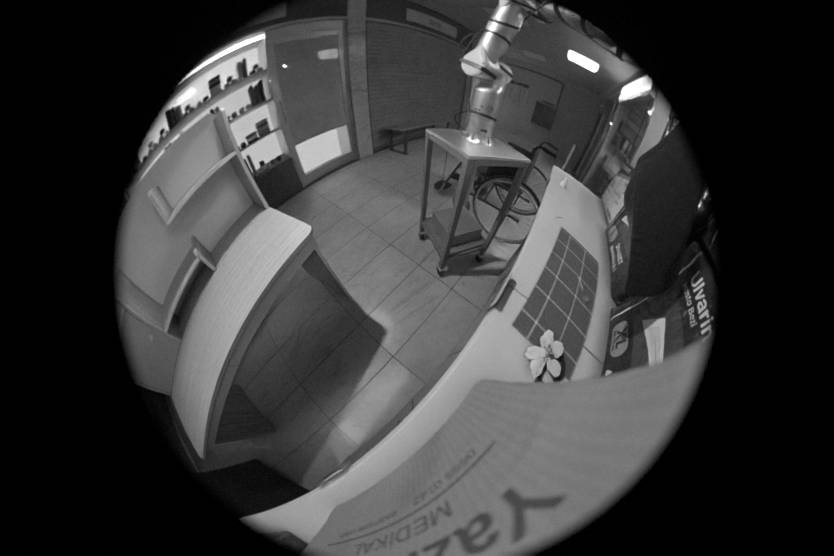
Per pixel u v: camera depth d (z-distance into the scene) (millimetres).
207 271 404
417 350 1000
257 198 540
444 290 1210
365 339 1018
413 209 1627
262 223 535
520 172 659
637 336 111
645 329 97
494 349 208
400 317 1102
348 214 1578
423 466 99
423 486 67
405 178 1932
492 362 199
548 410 56
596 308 235
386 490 83
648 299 111
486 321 229
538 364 182
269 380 788
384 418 777
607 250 330
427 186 997
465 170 572
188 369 180
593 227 378
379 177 1942
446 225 1082
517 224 1614
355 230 1468
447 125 2510
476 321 888
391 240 1418
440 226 1107
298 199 1746
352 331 1039
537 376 174
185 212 244
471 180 1059
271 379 795
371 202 1673
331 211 1604
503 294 250
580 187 545
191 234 313
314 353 940
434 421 161
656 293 70
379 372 921
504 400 102
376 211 1600
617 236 276
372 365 940
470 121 553
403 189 1803
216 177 343
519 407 80
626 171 274
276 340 945
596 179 1749
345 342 998
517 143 3523
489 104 443
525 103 3051
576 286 257
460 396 177
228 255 450
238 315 341
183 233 264
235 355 339
